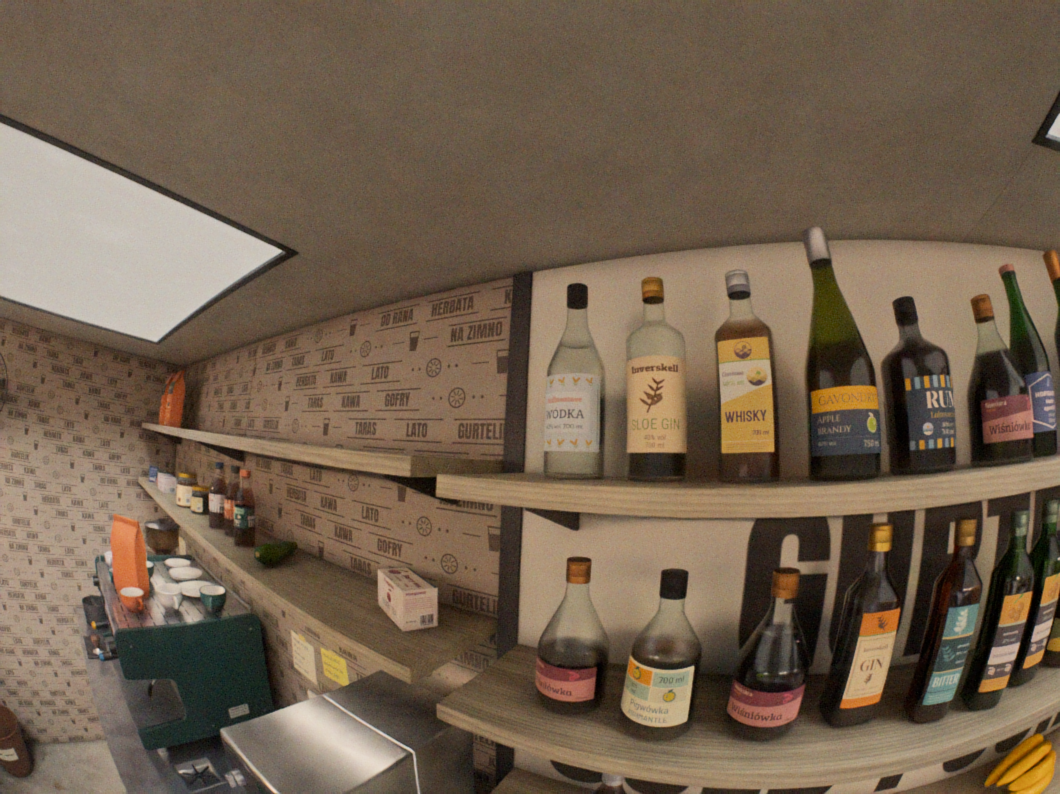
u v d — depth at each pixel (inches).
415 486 24.31
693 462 21.88
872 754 7.40
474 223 22.63
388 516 31.15
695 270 23.70
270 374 44.51
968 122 7.12
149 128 10.01
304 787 10.75
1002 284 13.13
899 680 11.61
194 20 5.98
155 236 19.61
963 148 8.58
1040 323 11.11
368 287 31.89
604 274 26.48
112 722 16.29
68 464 38.63
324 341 39.58
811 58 8.52
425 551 28.91
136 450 54.31
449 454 29.42
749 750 10.79
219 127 11.88
